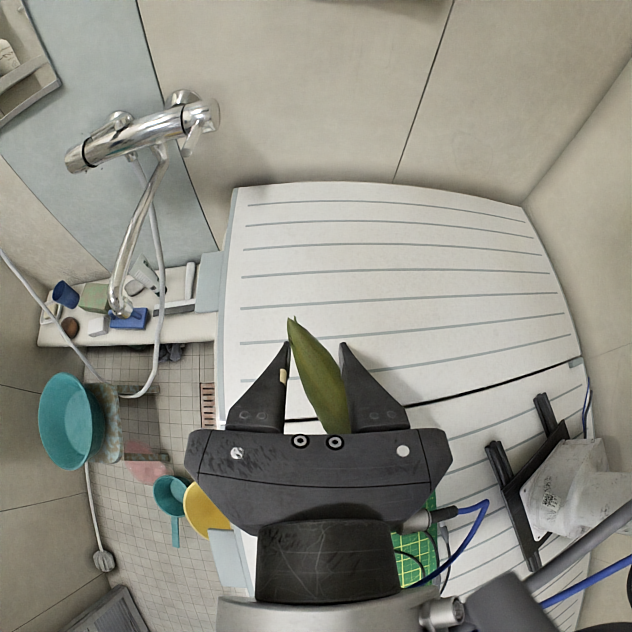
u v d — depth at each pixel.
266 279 0.356
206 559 0.567
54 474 0.436
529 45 0.153
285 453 0.098
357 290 0.362
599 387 0.316
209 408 0.792
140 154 0.308
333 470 0.092
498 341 0.354
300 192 0.425
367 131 0.358
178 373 0.821
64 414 0.474
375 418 0.122
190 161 0.359
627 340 0.255
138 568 0.483
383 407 0.129
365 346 0.333
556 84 0.196
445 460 0.096
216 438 0.100
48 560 0.226
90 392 0.491
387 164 0.430
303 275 0.363
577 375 0.344
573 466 0.199
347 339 0.335
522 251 0.437
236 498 0.077
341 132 0.358
